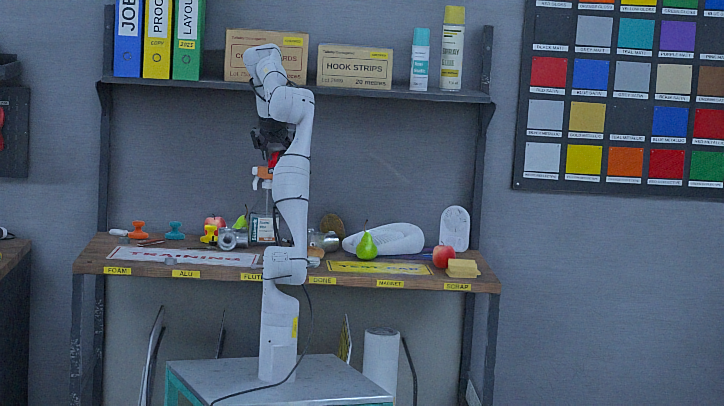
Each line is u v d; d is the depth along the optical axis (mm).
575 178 4609
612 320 4696
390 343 4222
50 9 4468
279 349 3578
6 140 4505
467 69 4555
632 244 4662
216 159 4560
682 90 4582
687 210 4654
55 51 4488
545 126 4578
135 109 4525
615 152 4601
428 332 4640
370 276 4072
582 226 4646
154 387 4625
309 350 4631
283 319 3570
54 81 4501
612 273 4673
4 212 4553
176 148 4549
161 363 4615
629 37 4549
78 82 4505
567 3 4527
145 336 4600
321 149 4571
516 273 4658
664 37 4554
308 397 3481
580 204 4635
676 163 4615
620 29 4544
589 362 4713
